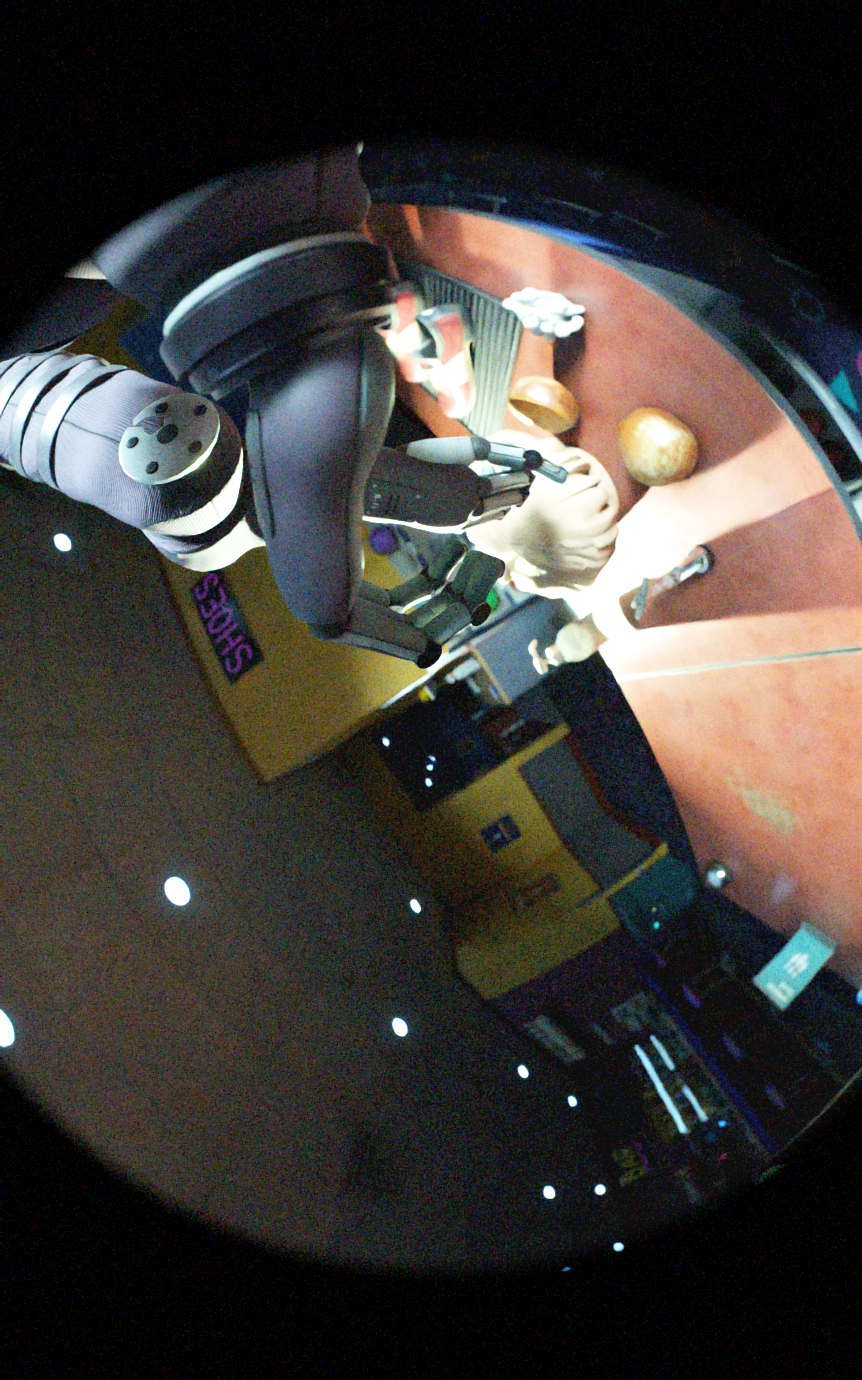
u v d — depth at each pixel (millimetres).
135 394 61
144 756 1459
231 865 1667
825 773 253
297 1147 501
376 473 189
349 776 4455
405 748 11211
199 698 2272
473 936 3697
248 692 2432
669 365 174
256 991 1176
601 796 4546
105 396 52
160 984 757
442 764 16034
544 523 377
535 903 3657
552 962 3186
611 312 164
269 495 75
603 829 4213
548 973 3189
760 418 136
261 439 62
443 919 4120
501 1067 2282
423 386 591
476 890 4581
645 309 132
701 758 564
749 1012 1498
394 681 2429
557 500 348
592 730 3689
